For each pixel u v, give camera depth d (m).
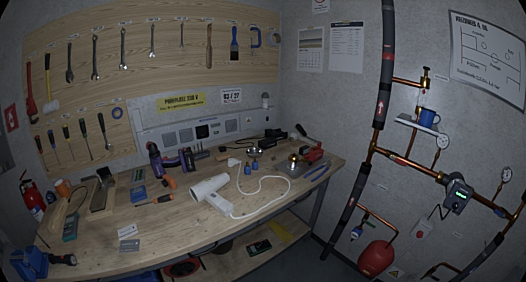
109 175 0.612
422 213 0.564
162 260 0.370
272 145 1.082
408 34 0.457
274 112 1.240
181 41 0.677
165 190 0.648
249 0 0.833
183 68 0.778
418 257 0.550
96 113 0.547
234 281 0.832
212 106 0.990
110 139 0.637
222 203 0.554
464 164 0.364
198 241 0.441
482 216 0.236
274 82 1.192
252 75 1.059
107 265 0.259
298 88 1.119
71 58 0.346
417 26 0.401
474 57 0.215
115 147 0.668
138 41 0.567
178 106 0.852
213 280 0.775
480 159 0.283
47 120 0.329
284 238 1.110
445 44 0.324
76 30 0.301
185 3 0.618
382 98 0.582
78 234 0.295
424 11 0.333
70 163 0.483
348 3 0.624
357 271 0.958
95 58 0.427
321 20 0.801
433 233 0.492
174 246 0.407
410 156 0.614
